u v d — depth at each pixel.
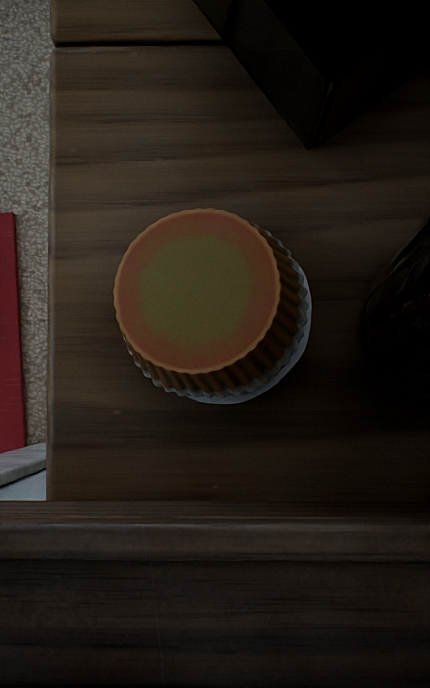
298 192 0.341
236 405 0.338
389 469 0.335
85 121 0.345
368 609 0.244
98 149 0.344
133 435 0.338
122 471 0.338
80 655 0.246
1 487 0.790
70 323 0.341
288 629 0.244
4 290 1.240
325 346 0.338
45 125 1.263
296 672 0.244
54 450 0.339
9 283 1.240
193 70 0.345
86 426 0.339
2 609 0.247
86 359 0.340
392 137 0.341
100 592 0.246
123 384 0.339
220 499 0.336
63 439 0.339
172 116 0.344
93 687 0.246
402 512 0.256
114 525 0.236
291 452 0.336
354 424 0.336
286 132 0.342
